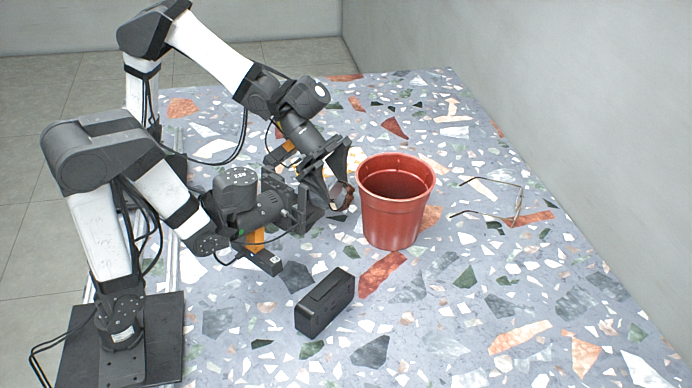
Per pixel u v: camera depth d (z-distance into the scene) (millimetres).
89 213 759
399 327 1022
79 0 3597
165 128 1536
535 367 962
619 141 1217
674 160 1070
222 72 1052
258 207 964
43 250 2318
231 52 1054
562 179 1452
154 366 918
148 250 1165
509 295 1088
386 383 931
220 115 1596
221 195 890
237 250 1057
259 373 941
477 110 1647
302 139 1089
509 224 1251
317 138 1094
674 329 1121
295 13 3935
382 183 1214
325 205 1291
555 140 1463
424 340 1001
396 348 986
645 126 1135
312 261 1149
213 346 982
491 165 1429
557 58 1413
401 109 1643
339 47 3949
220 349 977
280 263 1001
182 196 837
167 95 1680
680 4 1015
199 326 1015
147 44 1025
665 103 1076
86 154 690
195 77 3549
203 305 1053
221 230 893
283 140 1501
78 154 684
